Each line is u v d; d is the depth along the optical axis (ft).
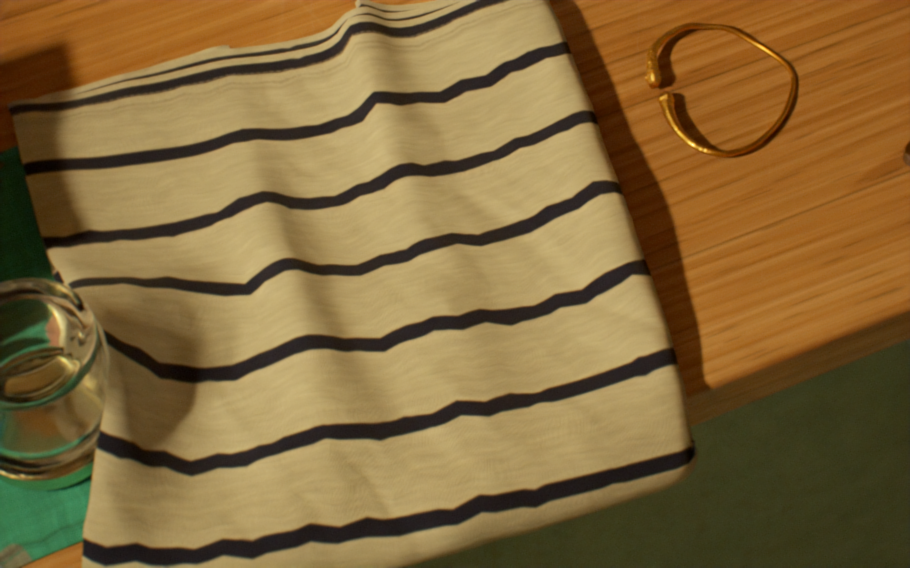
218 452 2.768
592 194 2.975
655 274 2.978
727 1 3.279
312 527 2.683
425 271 2.918
